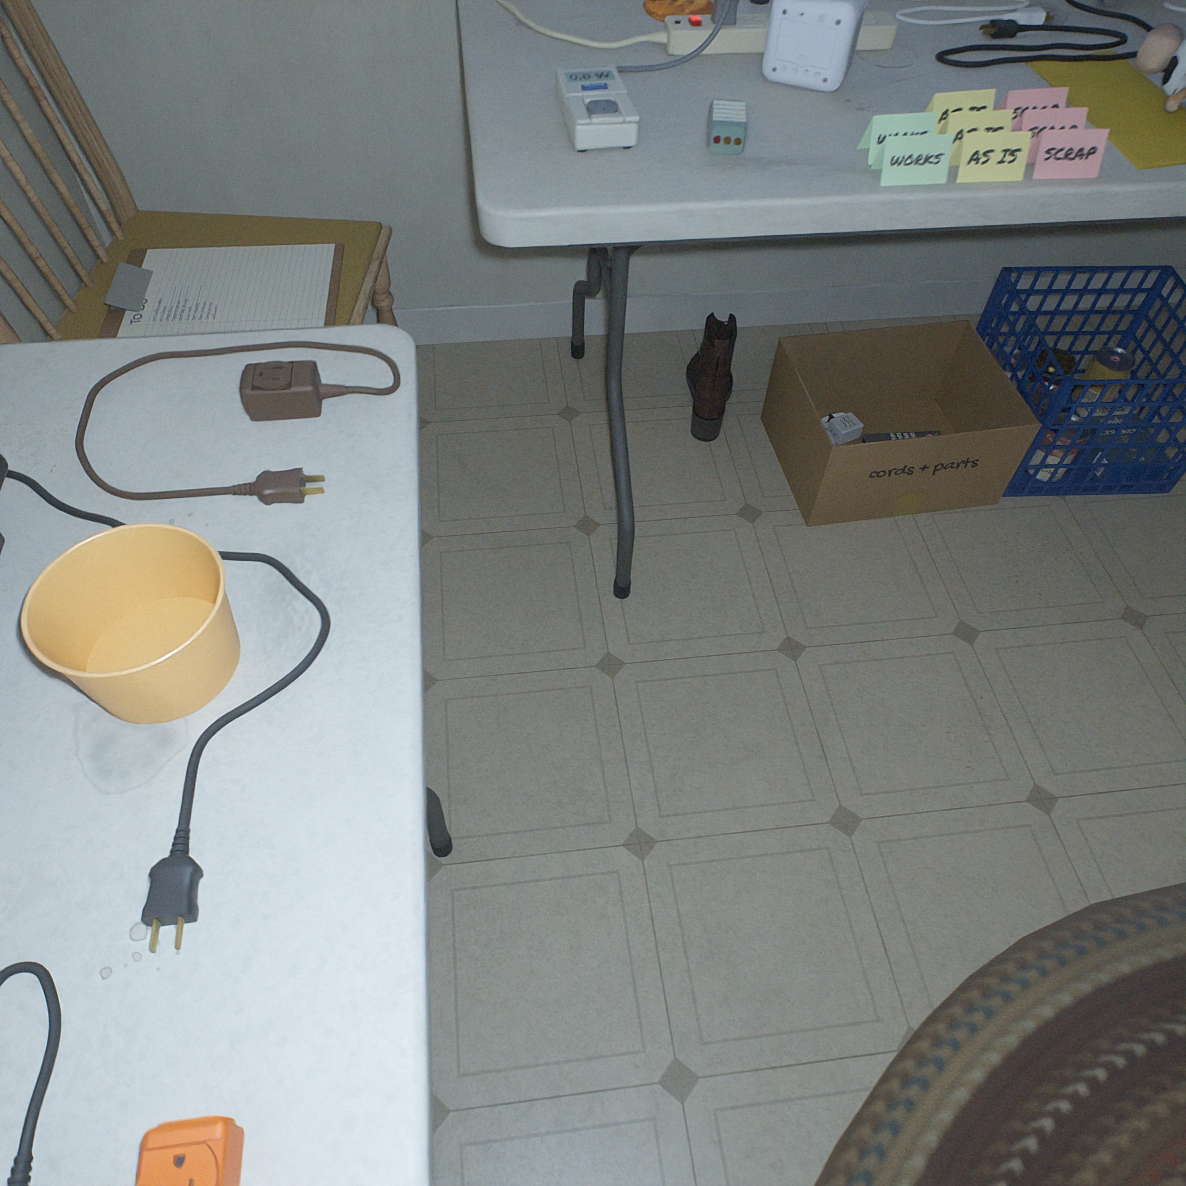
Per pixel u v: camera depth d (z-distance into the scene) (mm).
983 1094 1111
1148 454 1731
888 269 1975
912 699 1457
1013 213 1010
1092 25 1264
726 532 1663
